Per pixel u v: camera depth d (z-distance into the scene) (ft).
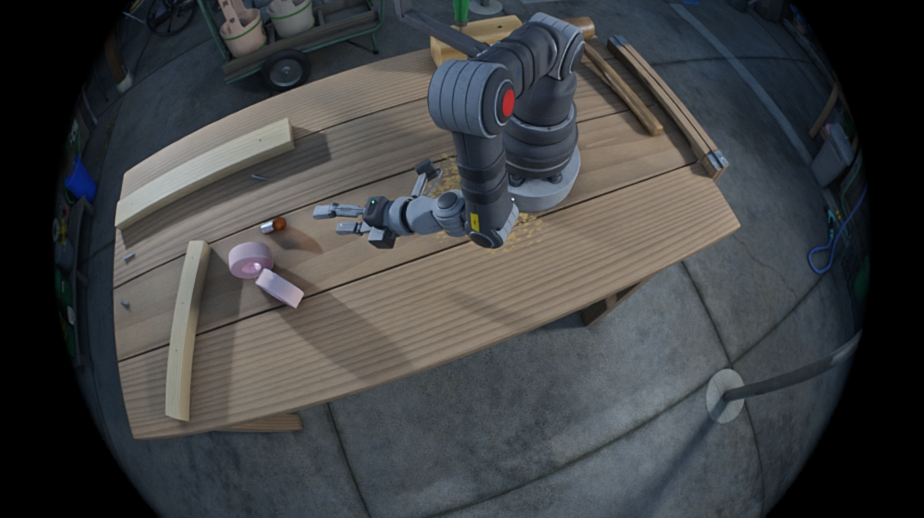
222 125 2.311
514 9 6.879
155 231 1.957
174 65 6.651
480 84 0.861
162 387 1.551
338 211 1.578
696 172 2.134
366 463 3.586
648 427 3.705
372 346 1.705
